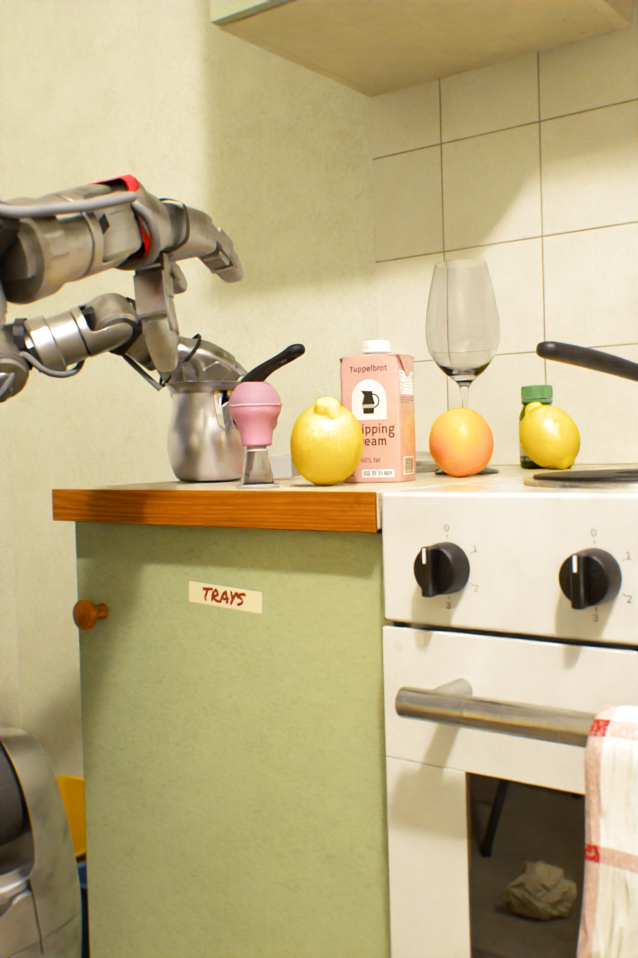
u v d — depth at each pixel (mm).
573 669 689
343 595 845
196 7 1702
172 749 972
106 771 1031
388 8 1186
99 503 983
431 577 724
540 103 1335
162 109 1758
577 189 1309
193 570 947
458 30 1256
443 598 755
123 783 1016
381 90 1464
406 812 774
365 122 1508
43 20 1938
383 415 944
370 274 1513
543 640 742
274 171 1615
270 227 1624
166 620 971
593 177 1295
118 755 1019
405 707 698
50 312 1957
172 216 818
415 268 1458
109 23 1829
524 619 716
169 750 975
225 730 930
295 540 873
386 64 1363
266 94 1619
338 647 850
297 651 876
